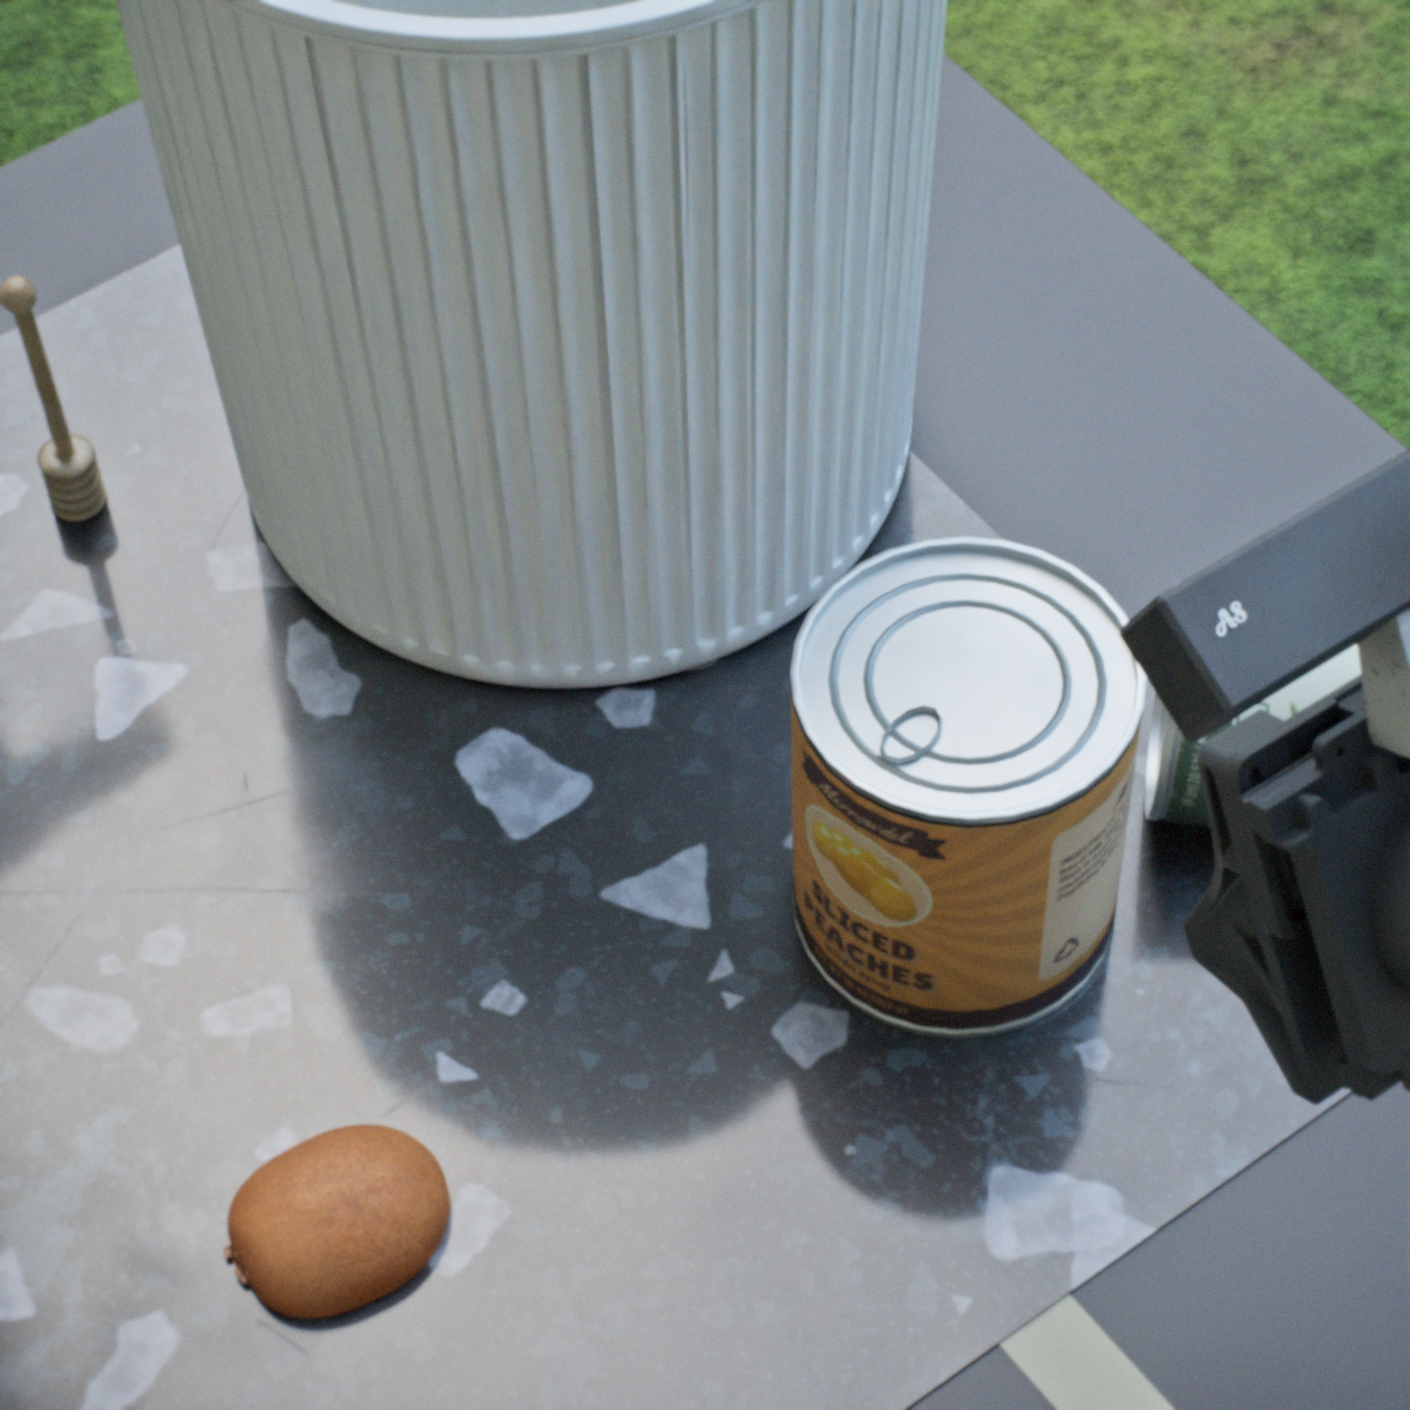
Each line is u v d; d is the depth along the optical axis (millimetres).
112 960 1042
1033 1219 978
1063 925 981
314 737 1094
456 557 1048
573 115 882
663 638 1082
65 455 1135
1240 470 1155
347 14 862
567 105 879
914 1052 1014
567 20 858
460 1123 1003
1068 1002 1023
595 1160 994
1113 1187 984
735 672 1105
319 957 1041
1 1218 988
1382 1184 983
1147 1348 953
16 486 1164
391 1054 1019
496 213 910
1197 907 843
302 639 1119
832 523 1088
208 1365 957
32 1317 968
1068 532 1140
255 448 1075
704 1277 969
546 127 883
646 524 1030
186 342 1204
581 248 925
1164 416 1171
